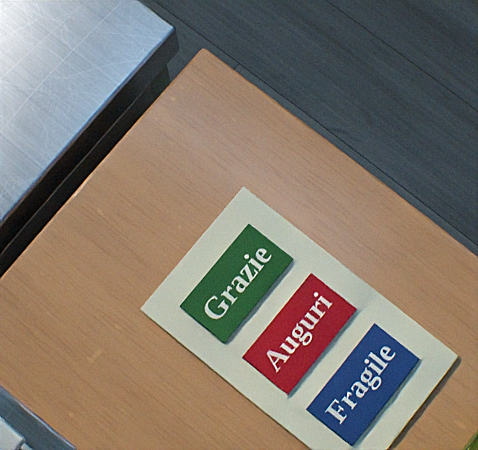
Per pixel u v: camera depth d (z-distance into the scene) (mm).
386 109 1444
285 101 1450
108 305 476
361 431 453
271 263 474
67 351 470
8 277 480
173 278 475
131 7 514
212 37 1478
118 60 507
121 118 538
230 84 502
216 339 467
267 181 489
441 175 1417
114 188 490
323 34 1475
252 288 471
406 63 1461
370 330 465
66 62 508
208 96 501
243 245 476
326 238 481
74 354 470
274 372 461
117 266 480
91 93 503
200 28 1482
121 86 504
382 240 481
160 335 471
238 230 480
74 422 462
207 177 490
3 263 532
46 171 494
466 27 1474
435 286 474
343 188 487
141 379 466
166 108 500
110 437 460
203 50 508
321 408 456
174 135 496
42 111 501
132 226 485
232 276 473
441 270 476
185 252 481
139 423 461
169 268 479
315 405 457
